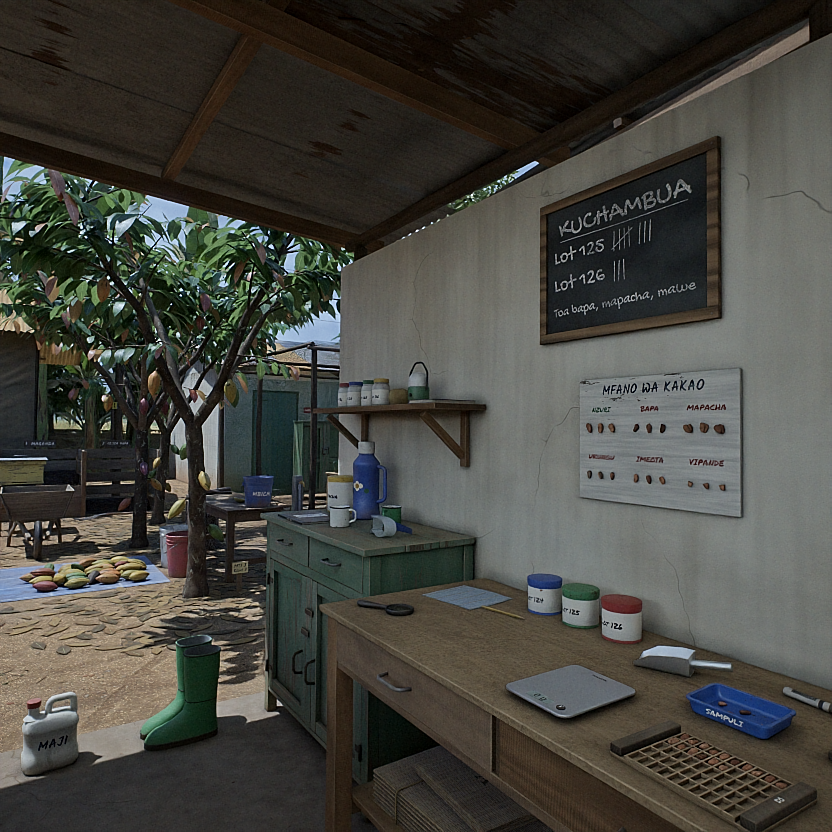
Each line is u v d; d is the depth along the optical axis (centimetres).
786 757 103.1
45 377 1646.8
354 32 196.6
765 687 131.3
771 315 143.7
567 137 207.0
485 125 222.7
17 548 659.7
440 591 205.9
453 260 249.0
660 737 106.8
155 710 286.7
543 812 111.8
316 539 243.6
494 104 233.8
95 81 234.8
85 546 673.9
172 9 192.7
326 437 1147.3
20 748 251.2
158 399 684.3
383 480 273.2
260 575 546.5
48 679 320.6
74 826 202.7
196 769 237.0
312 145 270.4
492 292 228.1
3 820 205.4
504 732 120.4
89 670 332.8
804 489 136.8
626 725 113.9
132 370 869.3
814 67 137.1
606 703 119.4
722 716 114.1
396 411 261.8
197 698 257.6
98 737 260.6
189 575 476.1
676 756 101.6
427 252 264.9
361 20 191.9
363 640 168.9
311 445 765.0
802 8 144.4
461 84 220.1
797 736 110.3
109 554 633.1
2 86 240.1
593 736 109.7
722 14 178.7
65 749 238.1
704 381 155.9
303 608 253.5
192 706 257.2
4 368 944.1
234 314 560.1
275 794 221.3
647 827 93.2
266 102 241.0
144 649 364.9
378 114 243.4
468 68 211.3
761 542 144.4
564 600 173.1
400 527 228.8
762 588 144.0
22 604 454.1
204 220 1898.5
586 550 188.1
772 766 100.3
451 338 248.9
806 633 135.8
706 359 156.9
